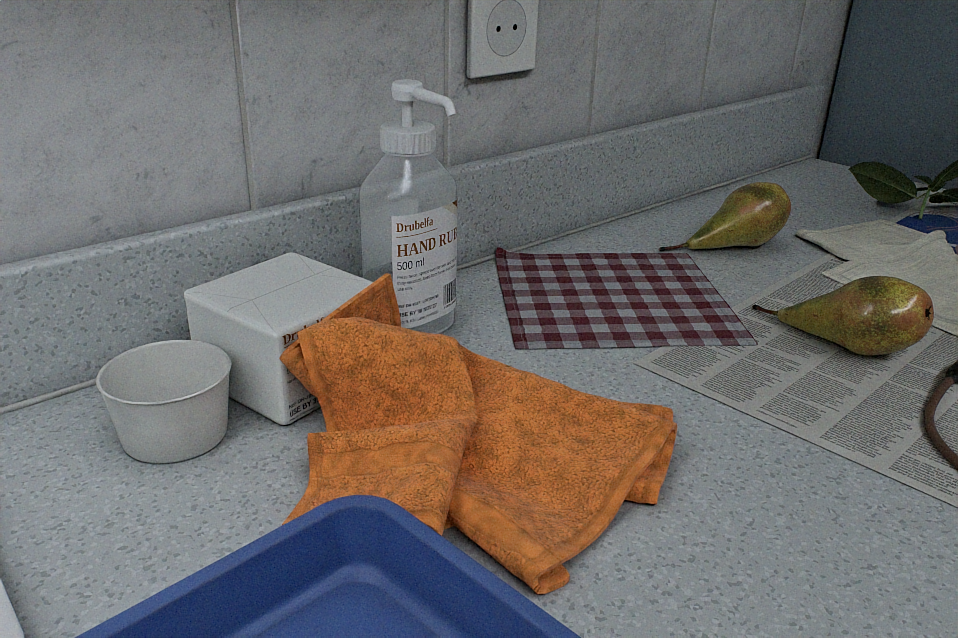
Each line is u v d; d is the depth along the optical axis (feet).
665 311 2.487
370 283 2.033
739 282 2.697
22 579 1.485
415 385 1.805
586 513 1.642
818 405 2.044
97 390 2.039
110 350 2.066
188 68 2.027
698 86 3.390
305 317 1.868
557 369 2.175
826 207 3.374
